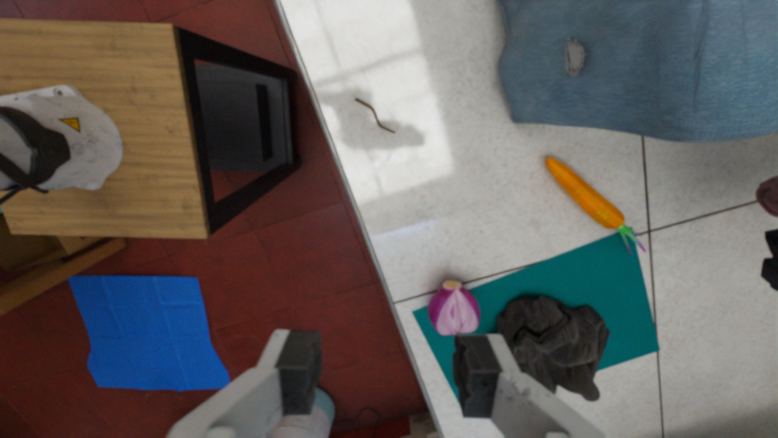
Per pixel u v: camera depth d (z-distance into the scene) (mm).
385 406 1779
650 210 421
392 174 404
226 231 1440
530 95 305
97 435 1840
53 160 457
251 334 1620
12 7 1157
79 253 1471
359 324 1603
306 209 1408
